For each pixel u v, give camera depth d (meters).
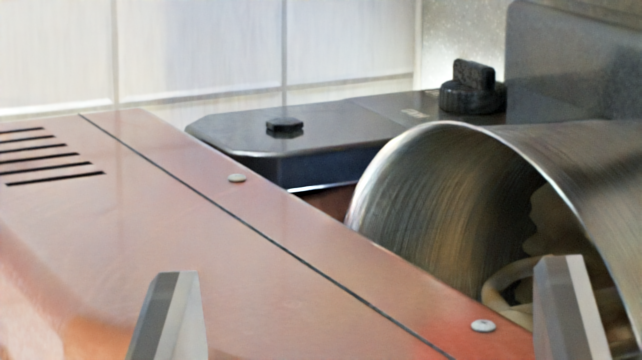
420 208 0.598
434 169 0.577
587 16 0.717
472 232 0.621
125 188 0.543
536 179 0.611
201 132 0.666
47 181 0.556
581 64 0.716
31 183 0.554
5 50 0.811
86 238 0.485
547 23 0.737
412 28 0.935
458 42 0.898
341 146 0.645
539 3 0.753
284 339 0.402
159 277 0.269
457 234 0.618
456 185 0.594
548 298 0.253
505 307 0.546
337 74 0.917
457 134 0.538
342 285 0.442
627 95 0.687
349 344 0.398
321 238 0.487
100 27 0.834
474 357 0.390
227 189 0.542
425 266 0.621
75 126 0.634
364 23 0.917
